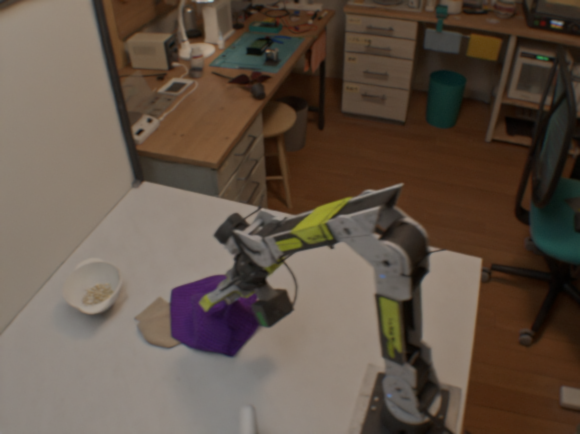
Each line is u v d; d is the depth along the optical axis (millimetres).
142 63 1944
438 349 956
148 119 1557
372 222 581
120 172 1321
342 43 3311
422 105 3168
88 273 1082
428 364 747
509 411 1552
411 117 3048
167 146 1501
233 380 920
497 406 1570
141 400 887
